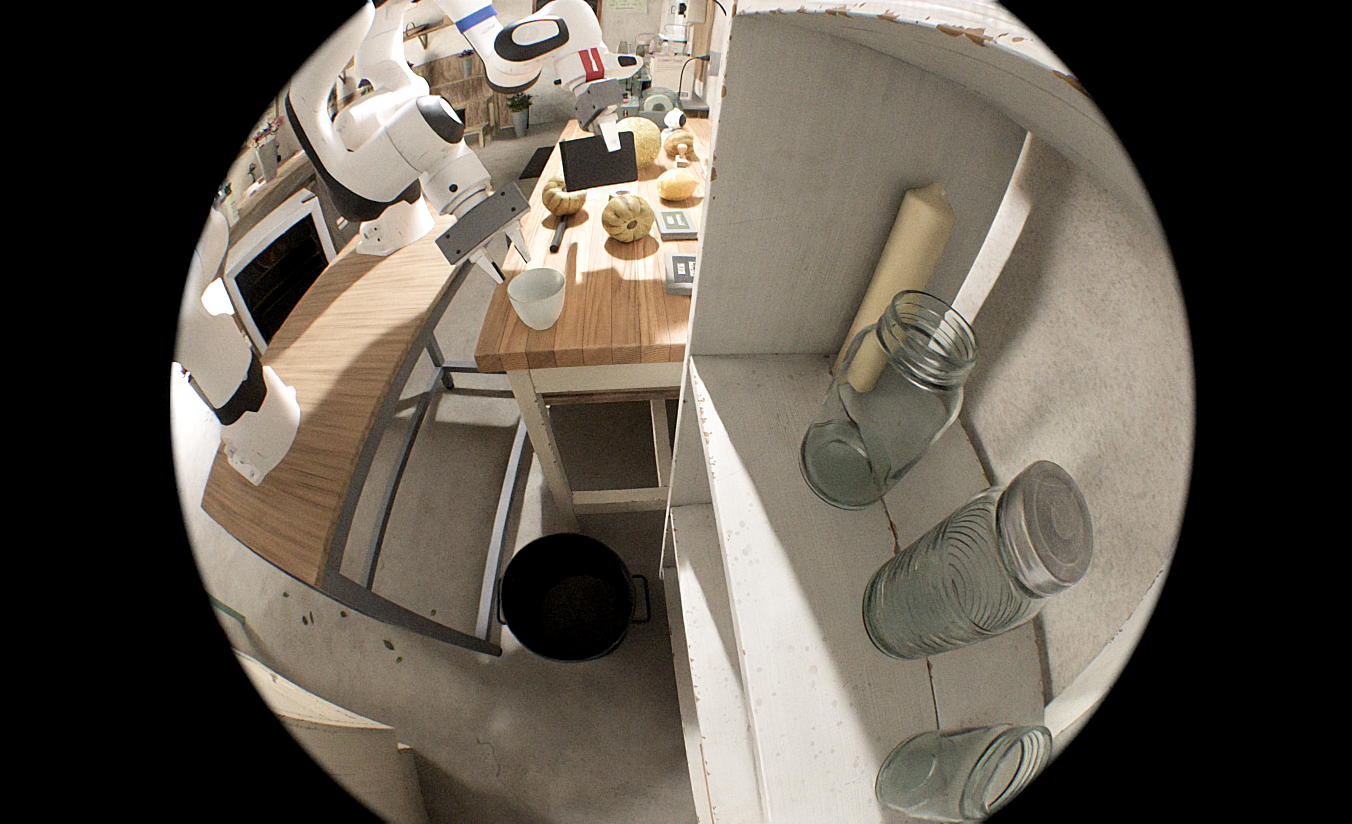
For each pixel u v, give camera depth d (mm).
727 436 366
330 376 487
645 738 823
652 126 871
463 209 447
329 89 194
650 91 1150
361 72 371
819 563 298
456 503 1184
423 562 1044
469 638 736
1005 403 348
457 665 872
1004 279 328
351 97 2703
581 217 791
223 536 813
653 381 677
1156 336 137
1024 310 307
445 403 1417
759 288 365
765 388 403
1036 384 301
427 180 404
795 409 391
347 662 765
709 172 278
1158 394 141
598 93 454
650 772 757
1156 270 121
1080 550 126
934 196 251
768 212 303
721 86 219
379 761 472
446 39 2662
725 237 319
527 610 898
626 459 1349
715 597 612
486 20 392
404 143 305
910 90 209
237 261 643
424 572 1025
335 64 161
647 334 581
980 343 382
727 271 347
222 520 289
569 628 981
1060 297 254
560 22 382
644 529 1207
